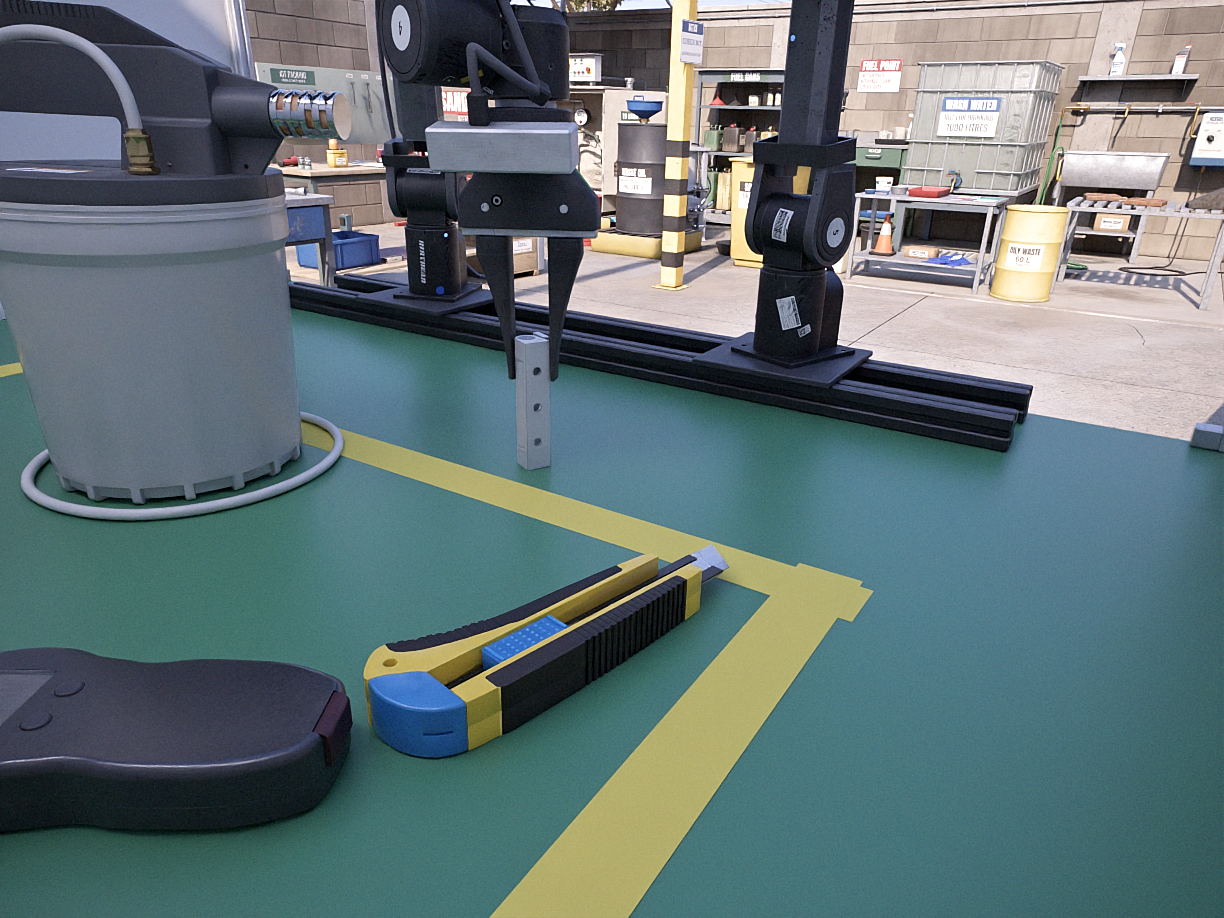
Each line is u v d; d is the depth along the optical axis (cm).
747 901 29.9
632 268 669.8
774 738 37.6
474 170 52.0
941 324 511.7
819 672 42.2
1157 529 58.2
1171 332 504.0
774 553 53.5
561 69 54.8
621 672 41.7
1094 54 760.9
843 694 40.6
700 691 40.5
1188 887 31.2
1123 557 54.3
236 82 53.7
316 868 30.7
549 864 31.1
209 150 53.5
